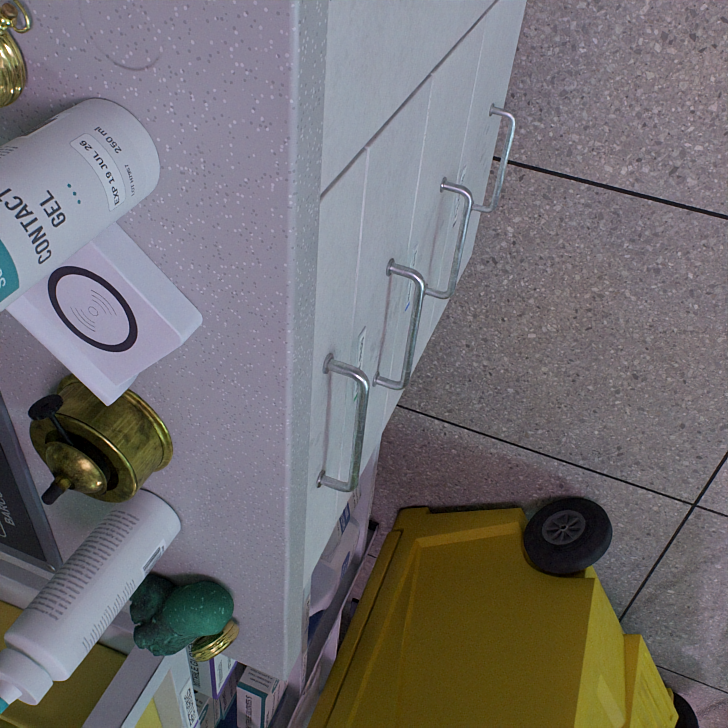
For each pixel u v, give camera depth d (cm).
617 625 159.7
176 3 30.7
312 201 37.2
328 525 80.1
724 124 109.1
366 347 70.9
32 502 64.9
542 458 166.3
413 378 165.3
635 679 157.0
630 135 115.1
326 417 64.3
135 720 73.3
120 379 45.2
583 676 137.4
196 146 34.9
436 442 175.8
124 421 48.7
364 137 50.2
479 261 139.7
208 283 40.4
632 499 164.1
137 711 73.1
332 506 79.0
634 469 158.3
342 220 51.2
